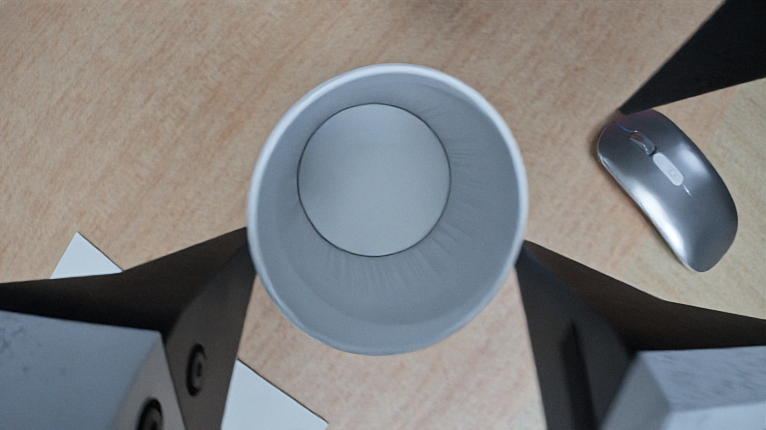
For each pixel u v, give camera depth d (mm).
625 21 310
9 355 52
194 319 73
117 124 322
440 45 315
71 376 51
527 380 276
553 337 93
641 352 61
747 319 73
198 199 308
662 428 54
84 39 337
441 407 277
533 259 108
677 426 53
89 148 321
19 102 333
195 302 73
